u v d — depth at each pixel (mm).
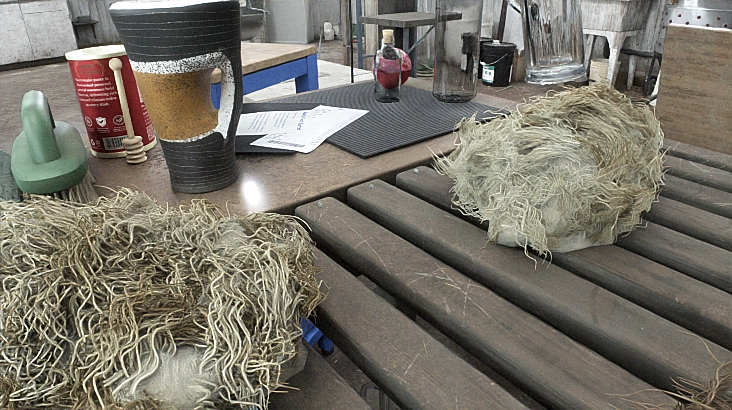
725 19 3134
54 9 5954
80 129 3397
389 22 1285
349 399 219
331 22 7552
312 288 208
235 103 408
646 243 338
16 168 371
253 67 820
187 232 215
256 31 6155
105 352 157
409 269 314
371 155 498
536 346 247
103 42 6994
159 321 168
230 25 375
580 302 278
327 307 280
